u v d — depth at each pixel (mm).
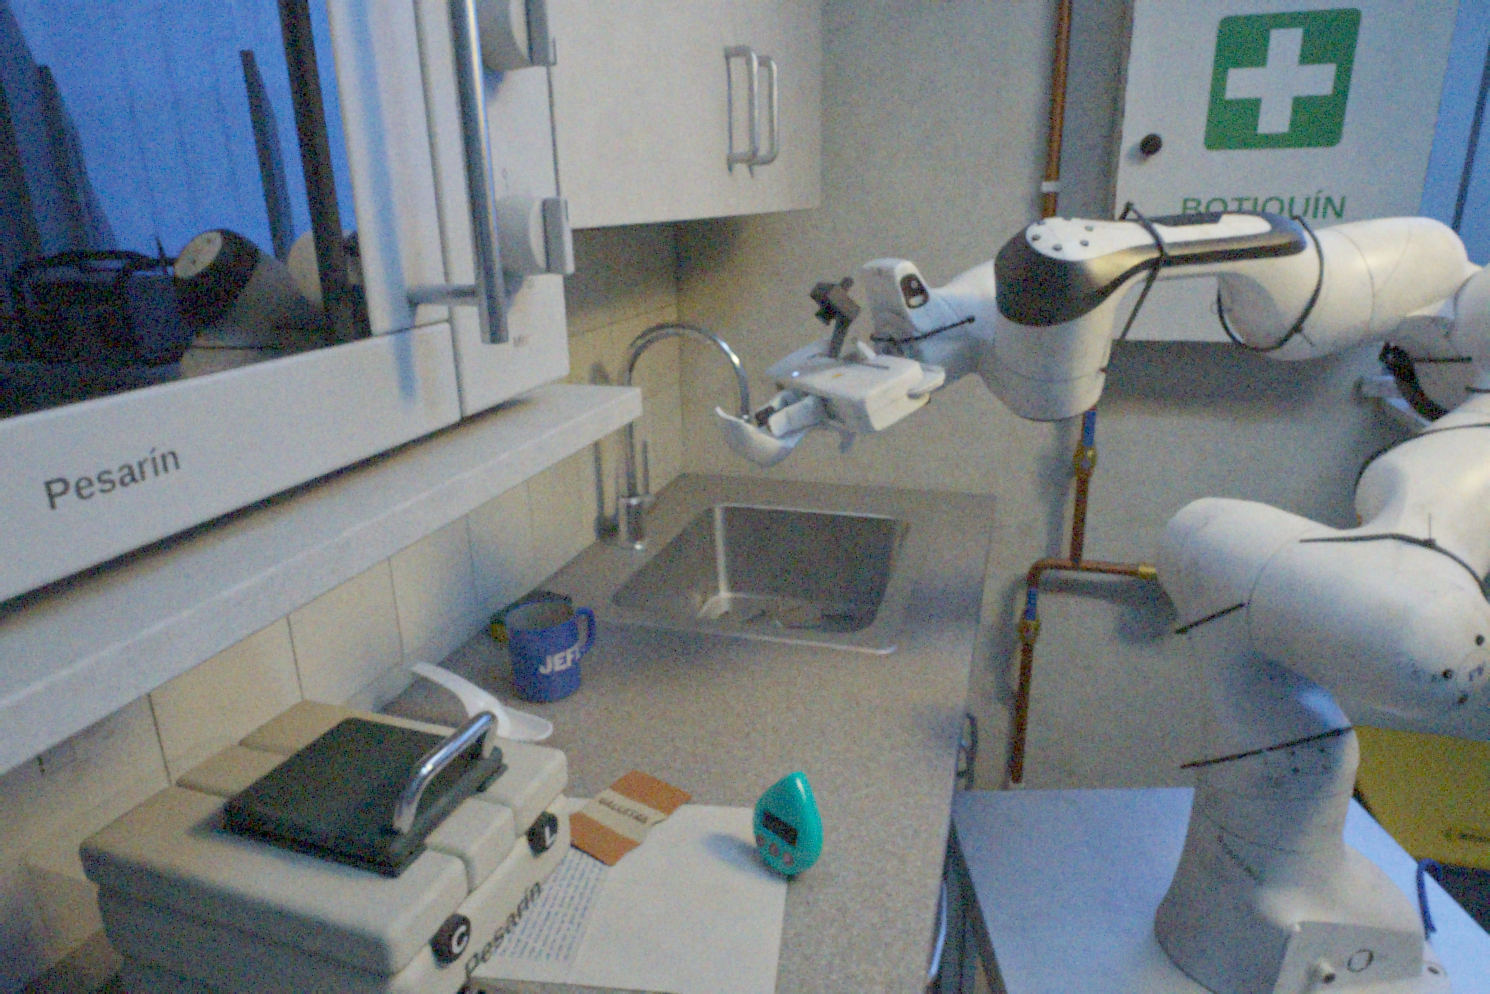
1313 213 1322
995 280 759
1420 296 787
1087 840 950
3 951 652
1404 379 860
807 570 1672
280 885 427
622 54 778
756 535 1684
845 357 853
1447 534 657
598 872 772
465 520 1160
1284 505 1598
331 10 347
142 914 457
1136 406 1618
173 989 469
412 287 399
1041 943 821
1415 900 863
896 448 1762
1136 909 858
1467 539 662
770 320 1757
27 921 666
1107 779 1840
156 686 268
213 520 354
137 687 262
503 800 487
